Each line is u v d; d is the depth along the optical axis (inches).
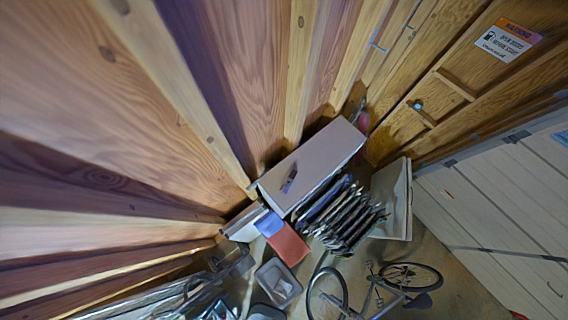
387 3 20.62
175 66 10.43
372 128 85.01
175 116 17.54
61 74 8.52
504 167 40.11
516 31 28.28
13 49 6.51
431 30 40.67
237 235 61.06
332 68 32.96
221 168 34.14
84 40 8.24
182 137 20.61
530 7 25.11
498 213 47.70
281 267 67.41
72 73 8.88
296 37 18.47
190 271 78.09
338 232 63.46
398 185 67.27
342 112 65.85
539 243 41.17
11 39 6.27
